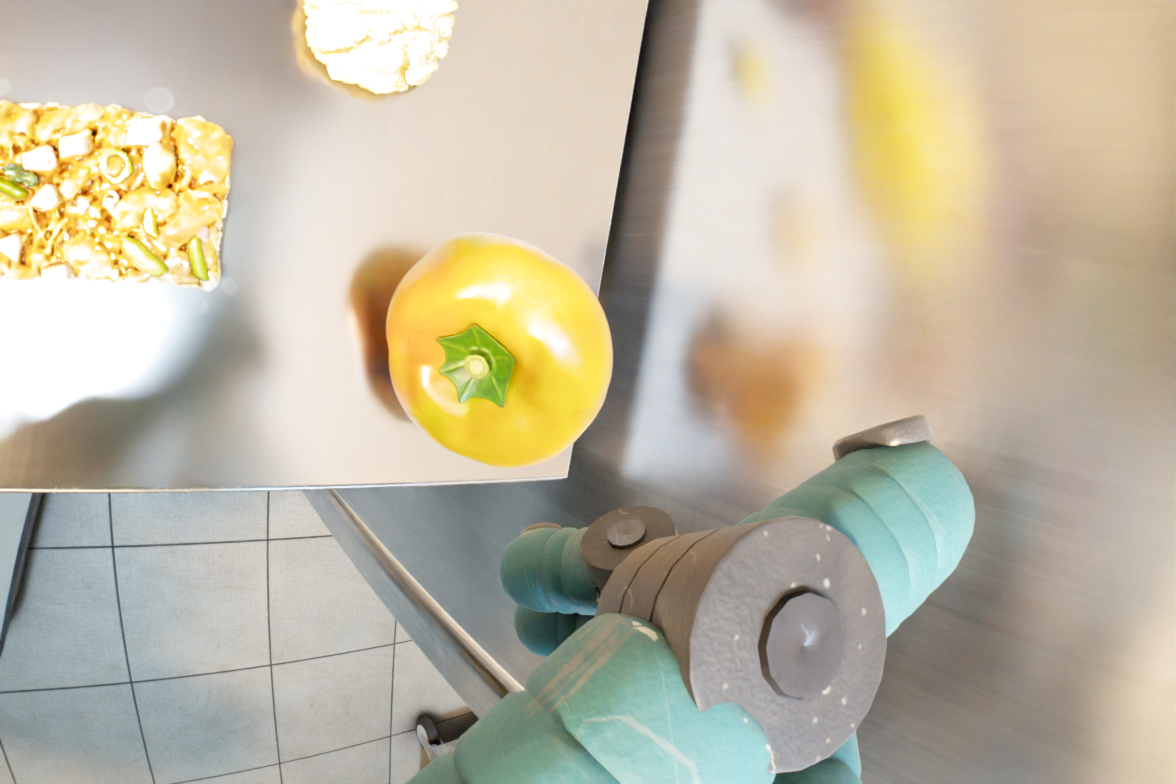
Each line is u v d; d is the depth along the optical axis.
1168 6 0.089
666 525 0.064
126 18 0.106
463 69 0.182
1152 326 0.107
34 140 0.095
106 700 0.763
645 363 0.258
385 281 0.184
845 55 0.179
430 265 0.155
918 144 0.161
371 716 1.188
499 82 0.193
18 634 0.644
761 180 0.211
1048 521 0.129
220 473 0.159
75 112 0.099
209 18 0.122
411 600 0.447
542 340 0.154
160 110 0.122
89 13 0.099
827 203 0.189
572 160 0.225
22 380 0.112
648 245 0.259
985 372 0.147
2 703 0.620
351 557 0.564
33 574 0.661
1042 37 0.122
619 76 0.231
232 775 0.960
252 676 0.971
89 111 0.102
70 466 0.126
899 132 0.166
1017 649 0.132
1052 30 0.119
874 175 0.174
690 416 0.237
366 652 1.150
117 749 0.780
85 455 0.128
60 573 0.695
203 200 0.129
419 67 0.159
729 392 0.223
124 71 0.111
